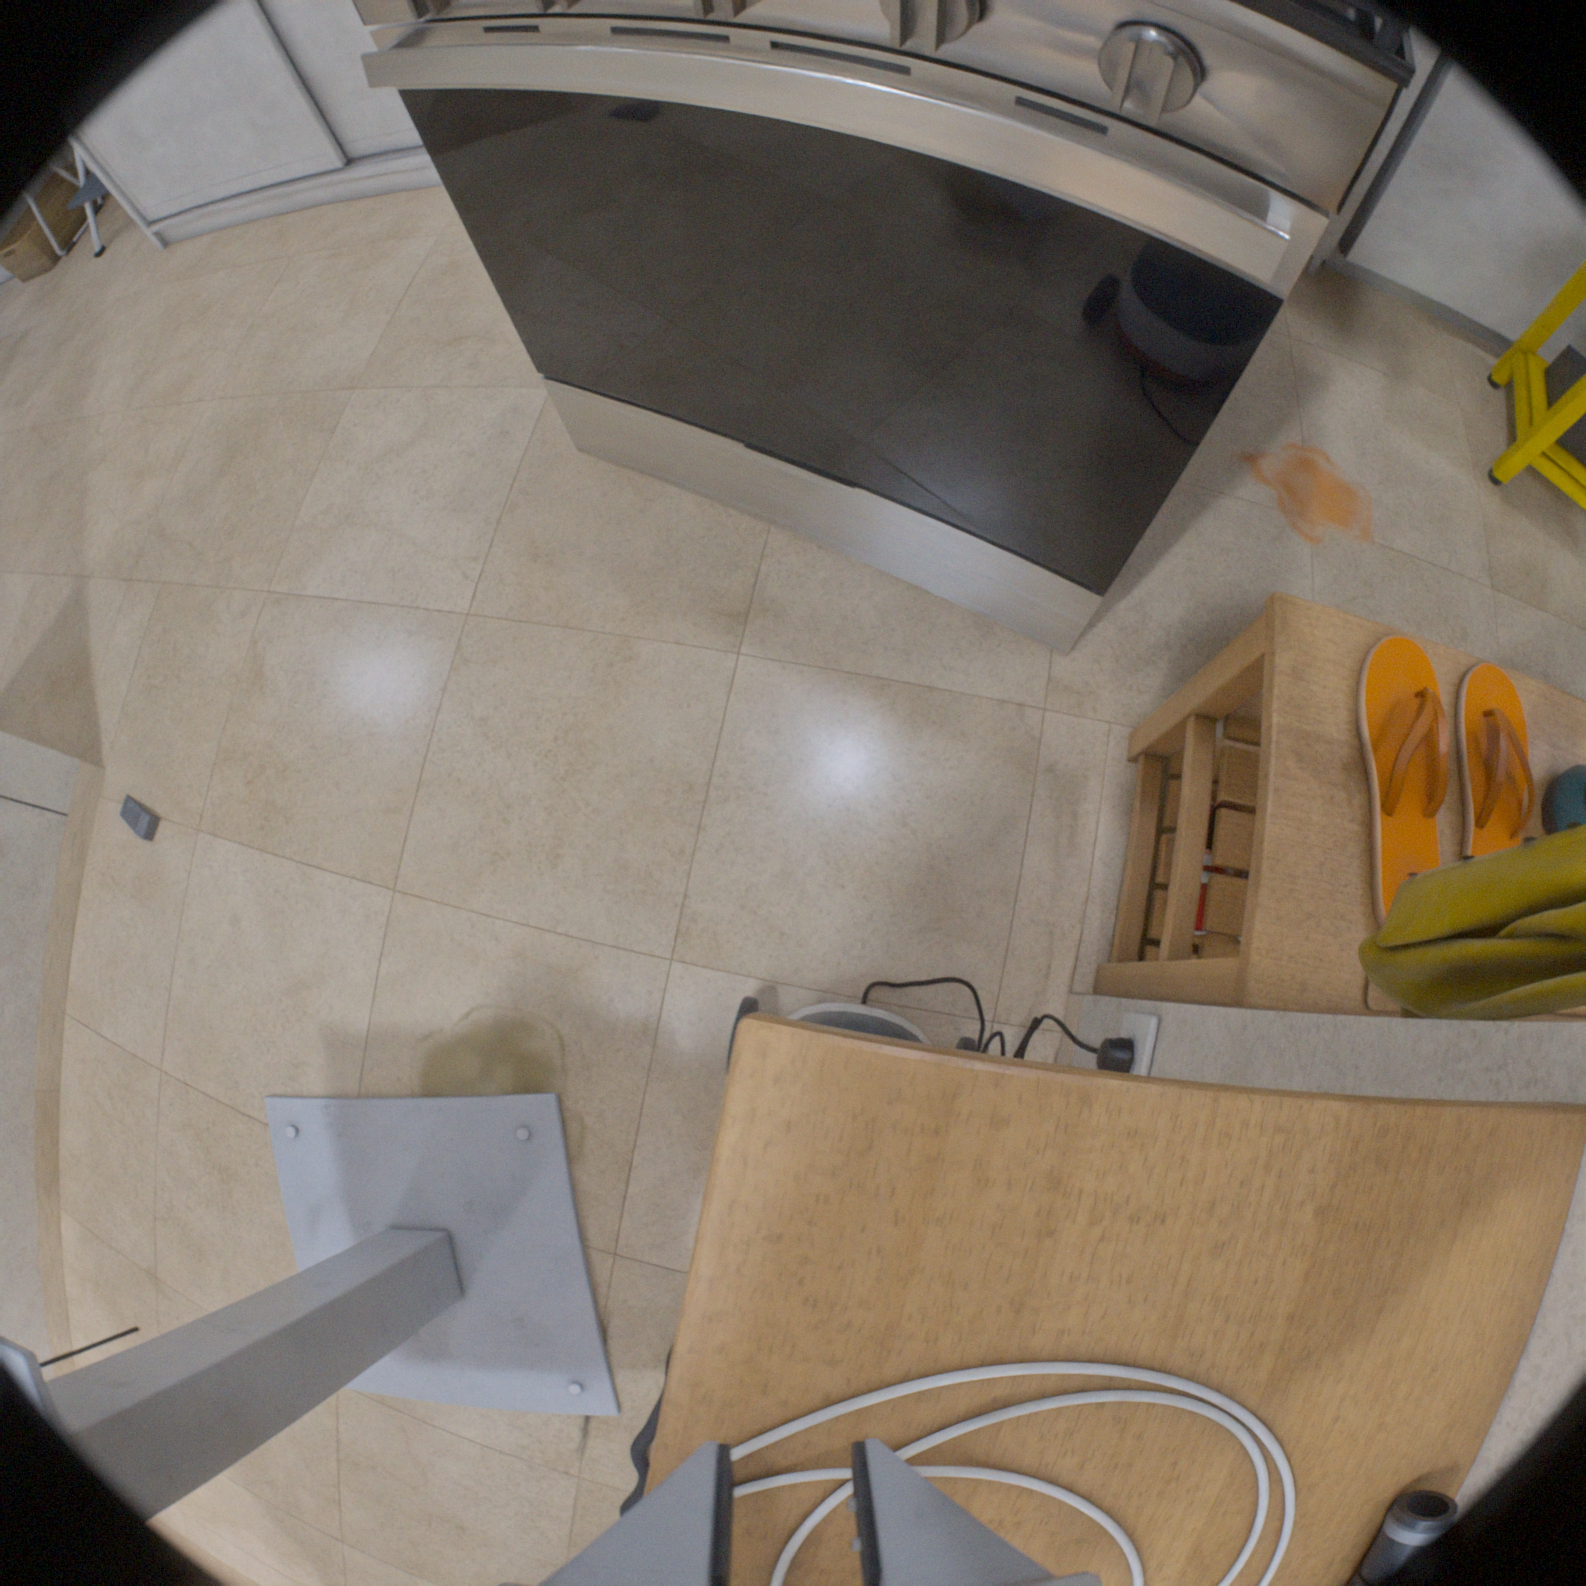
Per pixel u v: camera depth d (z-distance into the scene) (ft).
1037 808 3.560
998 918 3.483
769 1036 0.708
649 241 2.203
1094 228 1.508
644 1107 3.408
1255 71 0.924
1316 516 3.760
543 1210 3.295
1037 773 3.588
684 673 3.753
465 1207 3.307
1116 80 1.021
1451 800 1.996
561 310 2.765
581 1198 3.341
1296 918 1.970
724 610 3.800
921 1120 0.688
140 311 4.687
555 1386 3.121
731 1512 0.337
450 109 1.796
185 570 4.077
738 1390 0.645
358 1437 3.097
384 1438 3.098
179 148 3.748
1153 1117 0.675
